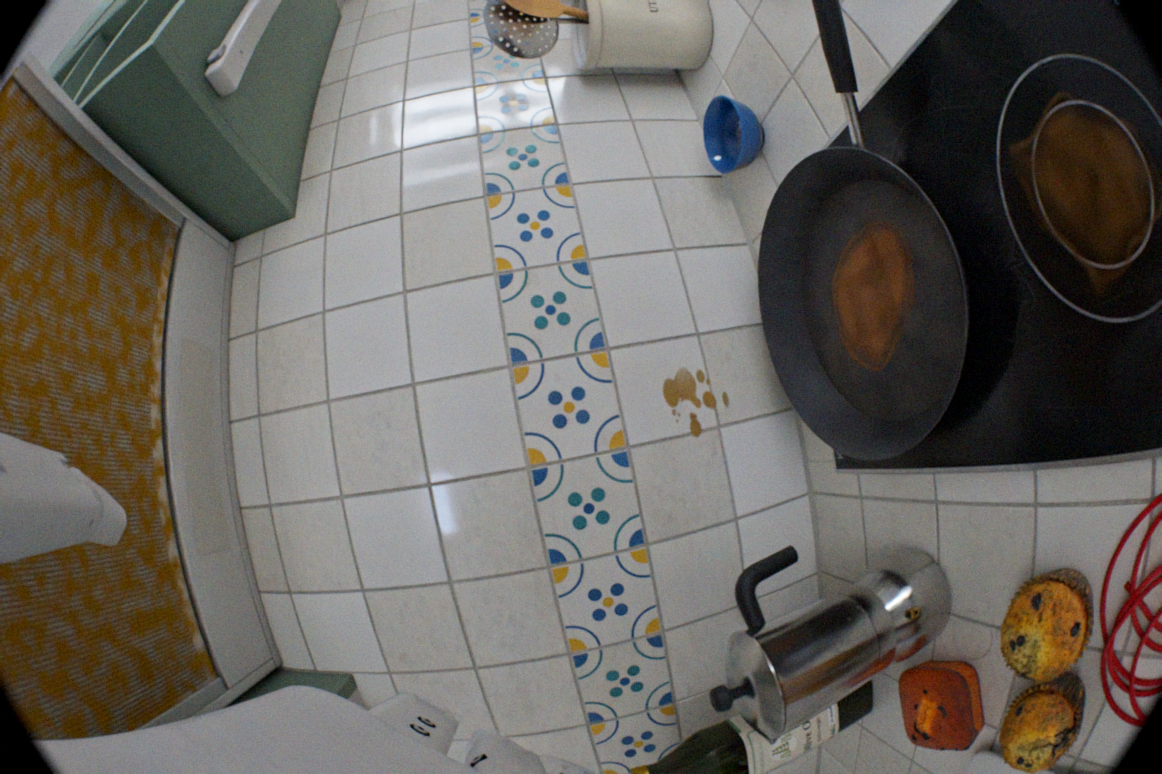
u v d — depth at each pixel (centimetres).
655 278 44.9
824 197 30.5
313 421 38.7
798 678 20.0
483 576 38.4
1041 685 8.4
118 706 8.4
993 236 15.8
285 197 38.9
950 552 22.3
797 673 20.3
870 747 27.2
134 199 20.4
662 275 45.0
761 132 36.6
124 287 20.6
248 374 38.5
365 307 41.2
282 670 32.6
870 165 22.5
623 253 45.0
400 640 35.9
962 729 13.9
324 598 35.6
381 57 47.4
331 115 44.9
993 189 14.6
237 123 26.5
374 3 50.0
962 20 10.4
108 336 18.7
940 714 16.7
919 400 24.9
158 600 18.9
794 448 43.4
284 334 39.7
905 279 24.2
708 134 42.3
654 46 40.1
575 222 45.1
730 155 42.4
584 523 40.0
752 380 44.1
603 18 36.3
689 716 37.2
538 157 46.1
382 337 40.9
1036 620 9.9
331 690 29.9
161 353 26.4
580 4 41.1
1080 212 8.7
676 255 45.9
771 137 36.8
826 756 35.2
